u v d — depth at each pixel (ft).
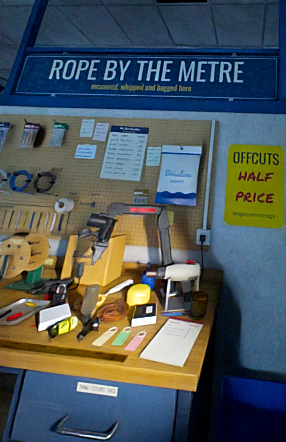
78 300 2.971
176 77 5.247
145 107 4.959
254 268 4.046
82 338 2.270
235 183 4.441
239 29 7.594
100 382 1.987
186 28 7.695
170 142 4.681
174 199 4.204
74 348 2.154
